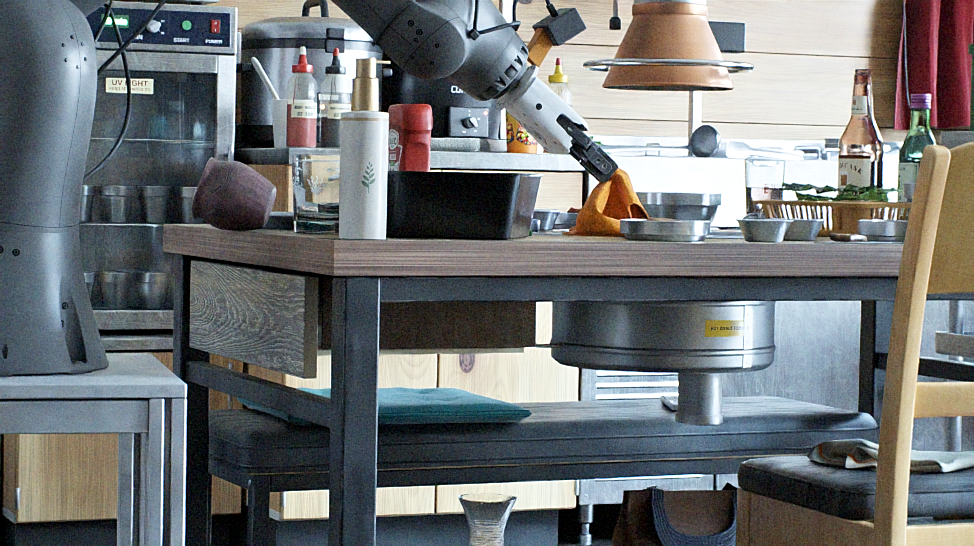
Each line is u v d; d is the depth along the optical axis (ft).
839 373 16.573
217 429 10.551
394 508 15.255
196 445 10.397
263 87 15.892
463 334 8.905
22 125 8.162
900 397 8.846
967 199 8.702
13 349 8.146
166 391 7.965
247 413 10.902
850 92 19.130
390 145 9.502
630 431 10.903
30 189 8.223
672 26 9.880
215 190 9.287
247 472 10.150
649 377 15.969
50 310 8.253
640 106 18.368
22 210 8.222
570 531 16.732
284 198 14.930
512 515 15.848
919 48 19.073
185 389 7.981
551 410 11.408
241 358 9.361
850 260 9.066
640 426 10.937
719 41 10.107
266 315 9.042
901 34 19.029
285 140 15.244
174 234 10.276
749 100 18.756
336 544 8.323
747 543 10.047
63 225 8.353
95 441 15.249
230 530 16.172
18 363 8.138
